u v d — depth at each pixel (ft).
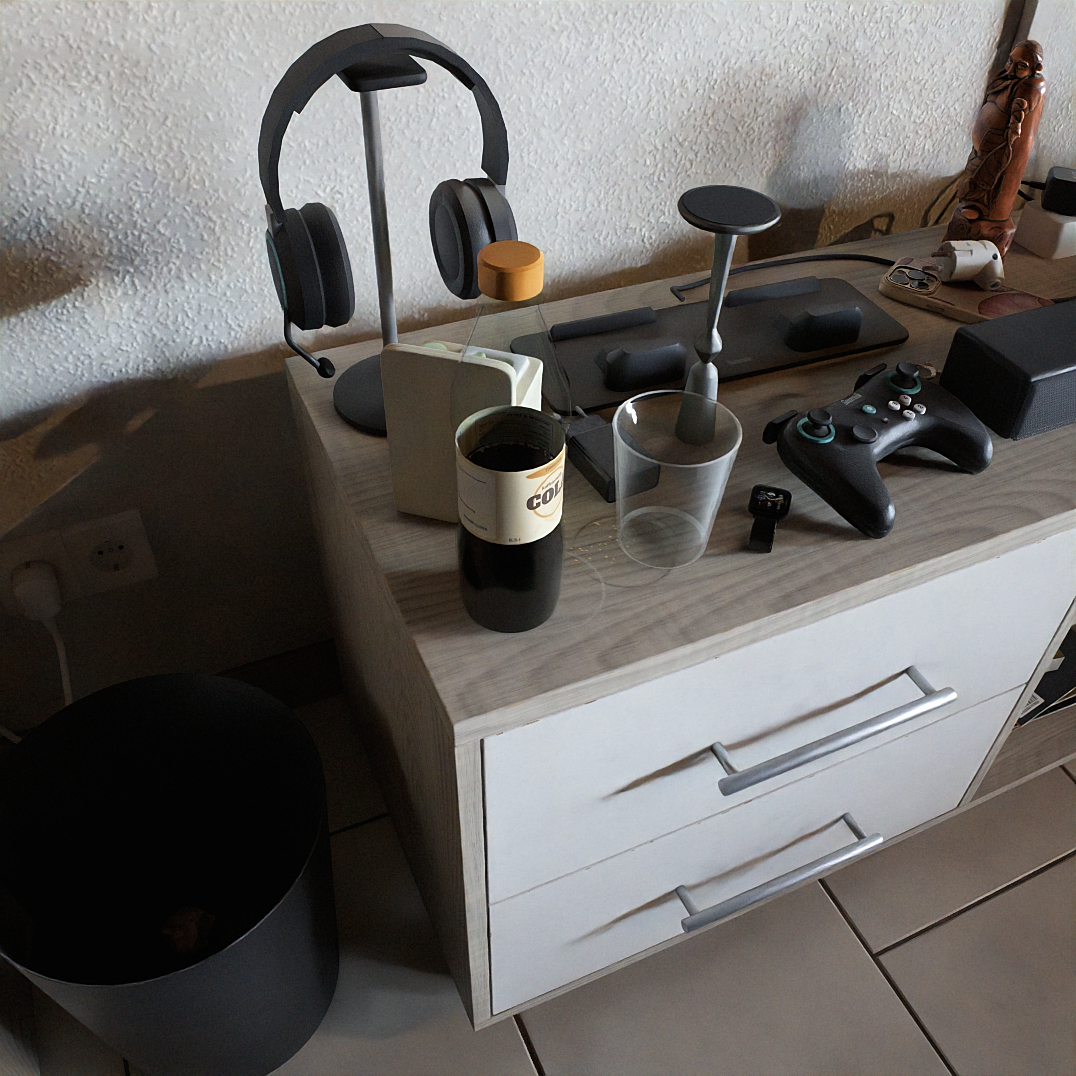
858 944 3.156
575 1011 2.990
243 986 2.331
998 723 2.930
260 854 3.237
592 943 2.706
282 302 2.184
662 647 1.923
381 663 2.442
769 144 3.086
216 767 2.971
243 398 2.897
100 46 2.162
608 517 2.200
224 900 3.216
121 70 2.212
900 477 2.324
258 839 3.183
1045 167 3.662
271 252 2.134
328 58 1.873
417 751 2.275
